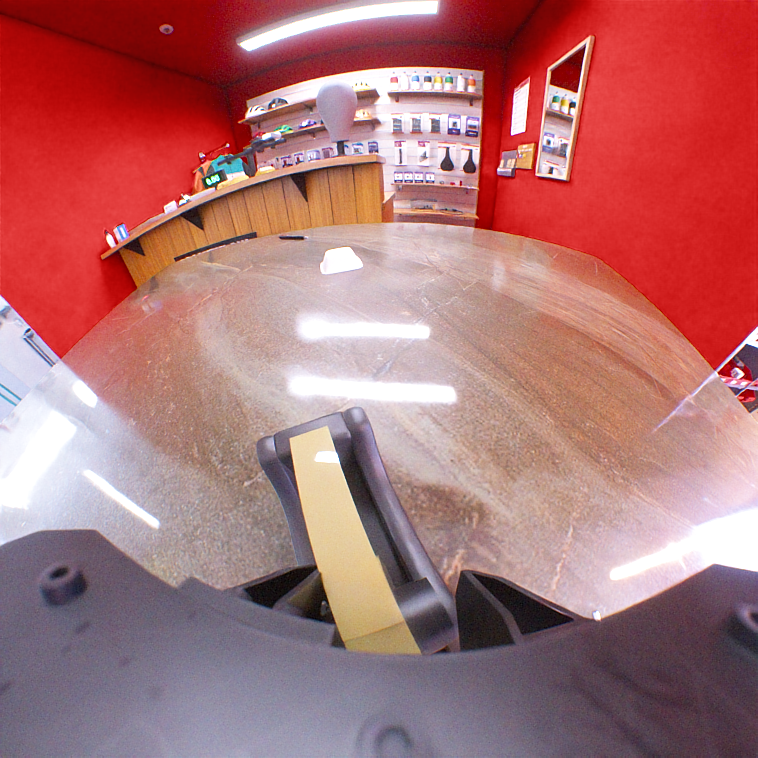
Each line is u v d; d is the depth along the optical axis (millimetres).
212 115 1091
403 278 335
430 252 414
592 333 247
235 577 102
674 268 358
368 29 661
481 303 285
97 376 245
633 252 517
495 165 1652
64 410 194
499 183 1731
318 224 872
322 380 209
